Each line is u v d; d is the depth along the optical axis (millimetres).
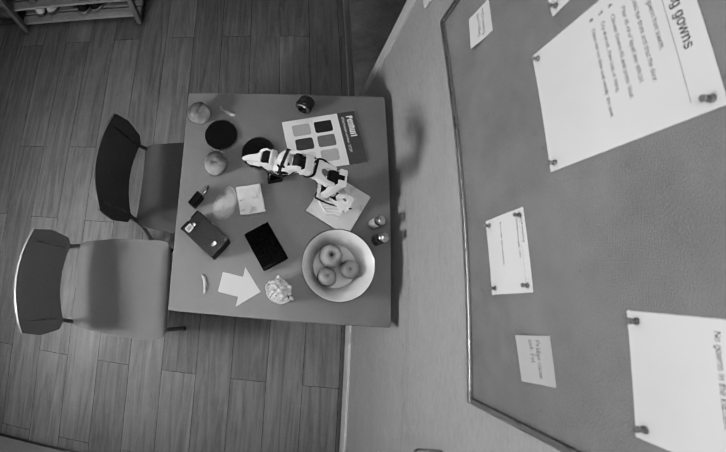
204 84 2333
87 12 2553
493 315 675
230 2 2453
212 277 1322
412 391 1030
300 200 1334
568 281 500
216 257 1321
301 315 1240
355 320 1206
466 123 816
